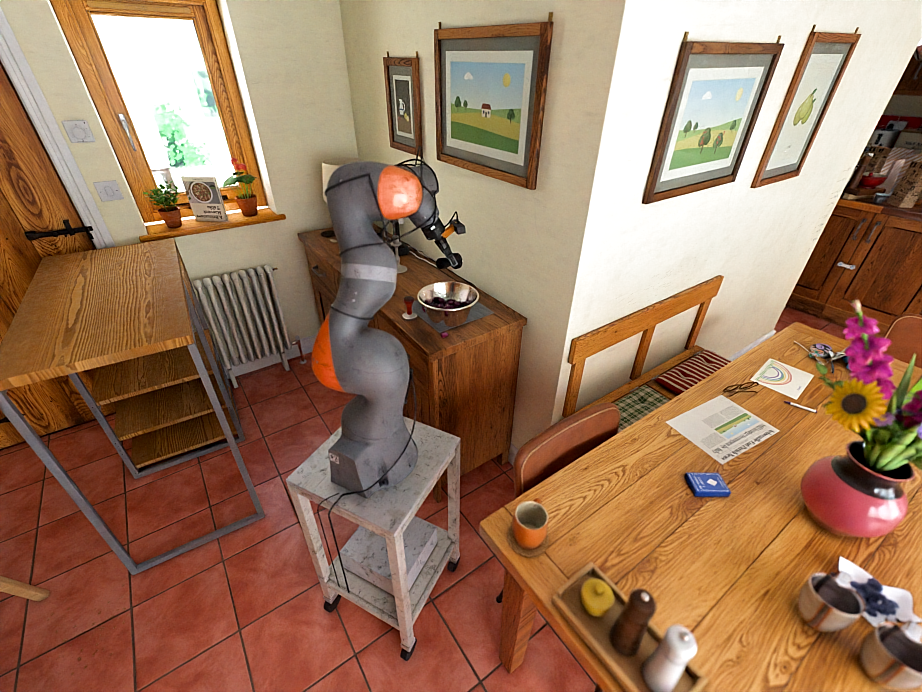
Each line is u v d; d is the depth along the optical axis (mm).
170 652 1521
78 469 2179
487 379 1800
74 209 2004
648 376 2108
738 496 1174
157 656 1512
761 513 1132
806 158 2076
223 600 1663
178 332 1418
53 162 1895
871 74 2047
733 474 1236
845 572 897
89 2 1885
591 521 1105
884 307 3132
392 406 1092
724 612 930
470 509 1999
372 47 2086
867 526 992
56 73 1784
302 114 2347
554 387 1754
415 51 1814
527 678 1463
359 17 2097
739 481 1216
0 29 1647
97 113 2025
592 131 1241
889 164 3058
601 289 1589
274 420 2475
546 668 1487
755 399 1508
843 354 1657
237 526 1899
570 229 1422
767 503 1157
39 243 1990
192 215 2443
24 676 1468
